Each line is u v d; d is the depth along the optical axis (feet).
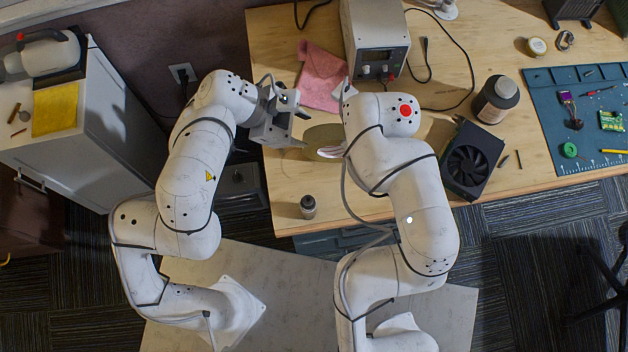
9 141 3.213
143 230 2.006
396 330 2.832
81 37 3.413
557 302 5.324
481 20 3.688
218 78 2.298
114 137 3.926
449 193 3.211
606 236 5.587
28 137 3.223
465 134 3.196
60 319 5.212
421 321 3.282
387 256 2.079
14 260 5.427
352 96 2.257
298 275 3.385
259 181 4.702
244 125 2.506
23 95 3.339
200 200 1.850
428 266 1.871
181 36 3.949
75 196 4.628
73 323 5.203
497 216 5.673
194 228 1.908
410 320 3.269
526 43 3.599
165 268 3.388
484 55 3.576
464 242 5.569
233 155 5.900
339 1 3.720
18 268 5.395
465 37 3.627
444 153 3.282
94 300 5.301
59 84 3.361
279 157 3.284
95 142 3.494
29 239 4.306
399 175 2.013
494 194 3.211
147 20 3.625
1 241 4.141
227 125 2.099
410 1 3.733
